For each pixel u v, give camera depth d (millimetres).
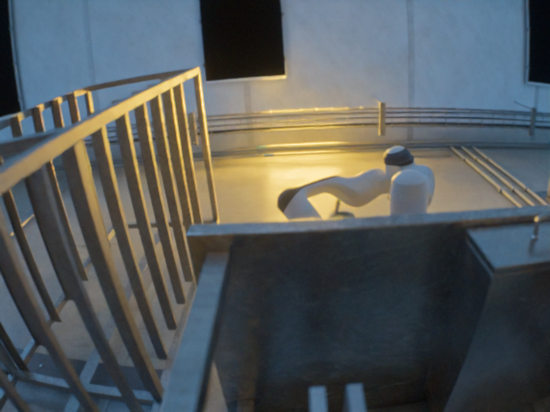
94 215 605
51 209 525
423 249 654
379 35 2450
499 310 547
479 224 631
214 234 651
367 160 2578
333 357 772
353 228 639
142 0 2367
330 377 801
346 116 2708
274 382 811
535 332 575
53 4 2338
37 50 2491
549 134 2669
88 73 2590
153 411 775
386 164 1299
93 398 909
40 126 1075
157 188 1024
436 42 2442
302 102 2676
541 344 592
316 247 656
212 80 2538
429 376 785
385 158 1297
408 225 635
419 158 2568
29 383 840
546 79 2394
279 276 683
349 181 1305
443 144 2751
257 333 744
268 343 756
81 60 2544
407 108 2413
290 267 674
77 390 531
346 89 2625
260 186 2272
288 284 690
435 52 2474
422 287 690
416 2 2328
